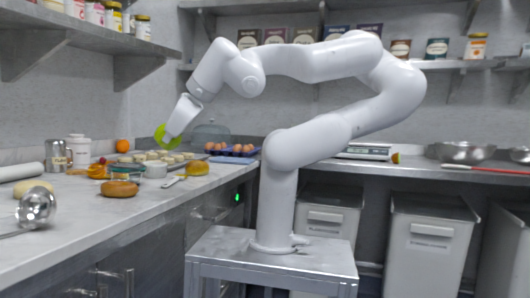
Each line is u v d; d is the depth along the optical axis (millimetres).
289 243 1146
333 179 2788
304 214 2206
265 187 1120
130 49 1770
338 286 1015
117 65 2076
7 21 1284
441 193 2587
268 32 2579
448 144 2091
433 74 2482
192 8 2635
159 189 1293
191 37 2890
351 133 1003
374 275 2814
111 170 1275
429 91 2504
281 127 2840
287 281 1044
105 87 2048
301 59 1012
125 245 982
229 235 1275
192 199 1338
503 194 2482
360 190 2546
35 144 1669
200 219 1505
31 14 1180
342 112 1062
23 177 1341
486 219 2535
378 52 977
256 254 1121
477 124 2457
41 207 885
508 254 2034
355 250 2831
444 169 1981
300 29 2510
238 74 990
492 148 2051
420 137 2565
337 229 2166
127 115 2255
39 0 1390
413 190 2635
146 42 1754
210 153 2267
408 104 1001
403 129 2588
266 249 1132
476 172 1914
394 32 2508
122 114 2213
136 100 2325
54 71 1719
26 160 1597
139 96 2350
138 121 2372
